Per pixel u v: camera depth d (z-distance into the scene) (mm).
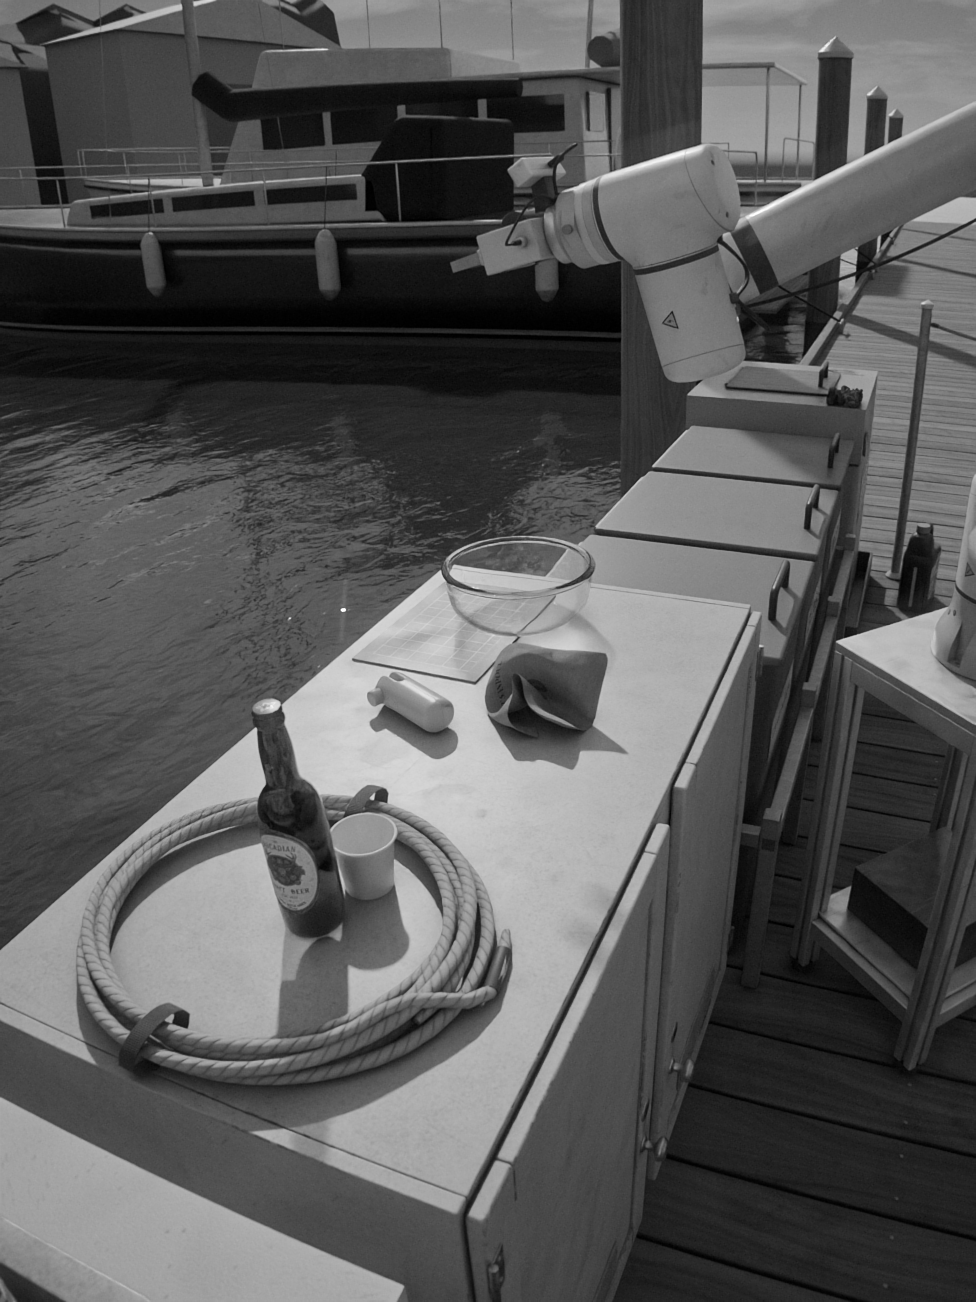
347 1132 656
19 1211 516
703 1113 1538
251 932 839
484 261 1124
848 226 1123
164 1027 705
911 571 3096
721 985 1786
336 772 1056
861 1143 1464
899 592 3157
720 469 2347
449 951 779
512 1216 657
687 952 1268
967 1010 1689
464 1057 714
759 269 1162
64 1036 732
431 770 1053
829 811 1617
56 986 780
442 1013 736
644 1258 1318
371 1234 658
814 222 1126
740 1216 1369
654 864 921
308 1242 707
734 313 1088
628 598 1424
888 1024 1675
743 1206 1383
